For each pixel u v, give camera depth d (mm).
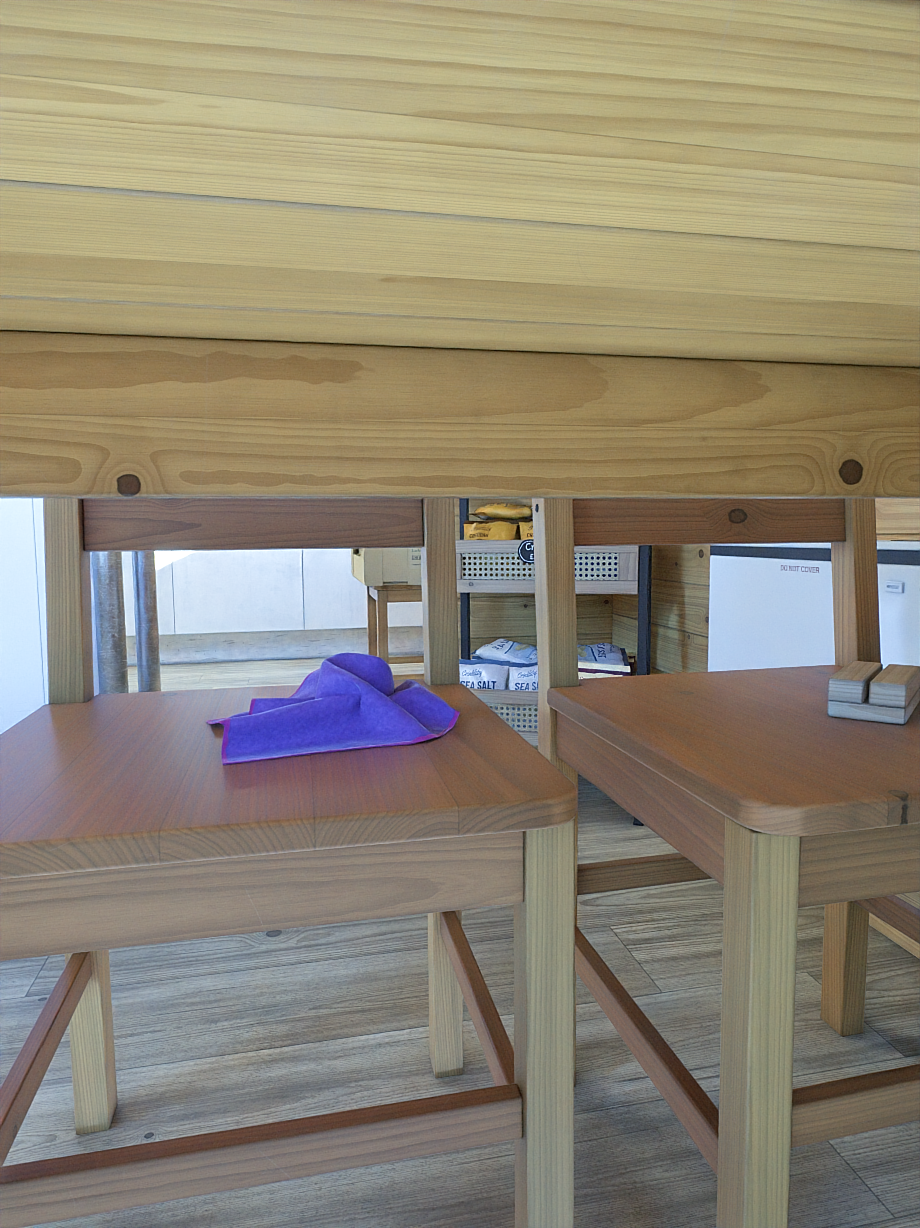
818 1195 734
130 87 187
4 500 1638
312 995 1060
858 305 375
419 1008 1029
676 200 254
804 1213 715
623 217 268
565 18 164
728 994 509
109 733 648
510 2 159
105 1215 720
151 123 204
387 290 345
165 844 433
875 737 613
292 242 288
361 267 315
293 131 209
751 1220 500
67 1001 722
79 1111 815
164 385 422
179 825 441
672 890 1360
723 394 491
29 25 164
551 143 216
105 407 417
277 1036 974
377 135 211
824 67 182
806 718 677
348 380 442
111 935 452
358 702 626
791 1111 501
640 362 478
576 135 212
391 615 3953
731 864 501
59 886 444
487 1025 670
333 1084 888
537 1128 516
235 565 3771
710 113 201
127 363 417
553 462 472
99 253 297
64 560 773
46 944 445
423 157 224
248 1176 486
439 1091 875
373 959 1148
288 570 3826
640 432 482
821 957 1142
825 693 780
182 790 501
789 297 361
